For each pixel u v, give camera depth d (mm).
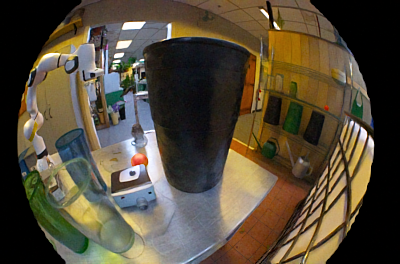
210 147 261
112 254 145
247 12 1423
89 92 361
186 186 325
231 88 206
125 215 252
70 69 274
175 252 187
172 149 270
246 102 3750
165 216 270
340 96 670
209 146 259
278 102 1294
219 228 244
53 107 704
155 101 229
